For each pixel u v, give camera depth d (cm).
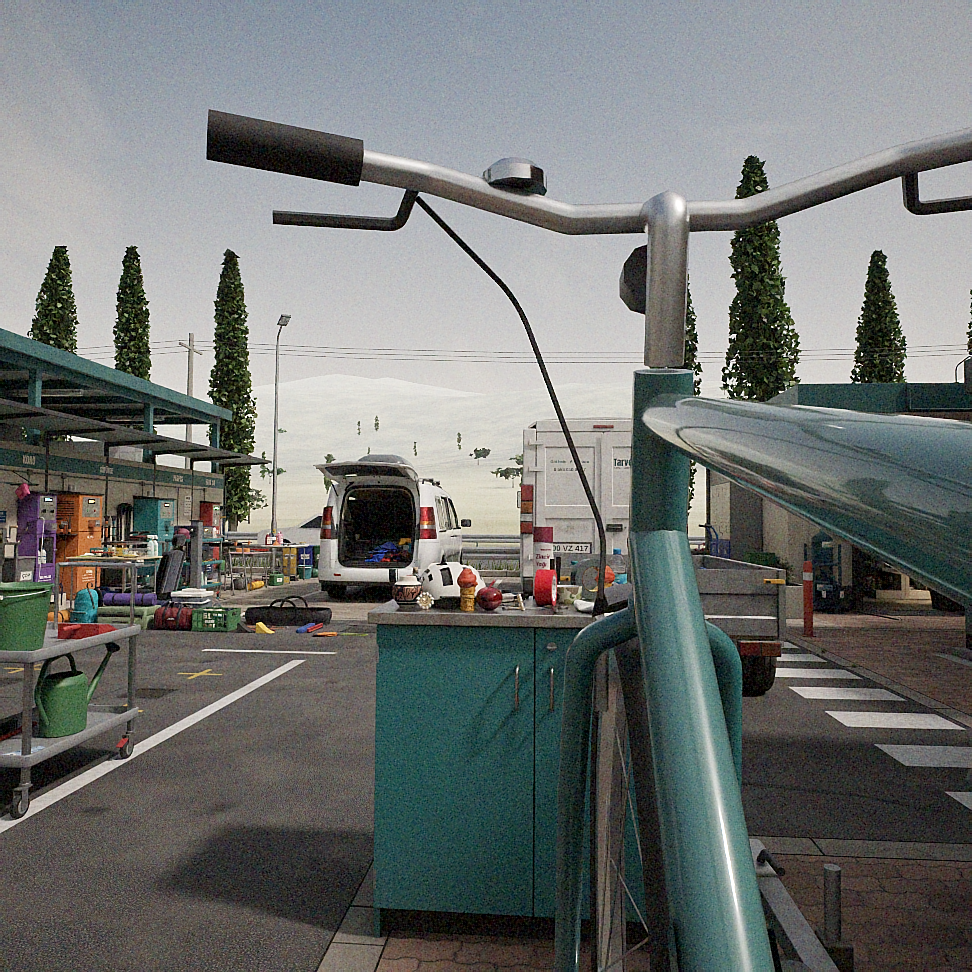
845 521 15.5
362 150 50.0
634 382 49.0
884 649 692.7
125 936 204.2
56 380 1225.5
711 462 28.4
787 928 153.0
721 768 37.1
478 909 201.1
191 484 1504.0
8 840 264.5
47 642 330.8
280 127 48.5
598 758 90.1
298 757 362.4
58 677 339.9
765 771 346.7
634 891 197.6
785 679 555.0
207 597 828.9
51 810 292.6
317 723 424.1
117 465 1243.1
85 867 244.7
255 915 216.1
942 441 12.8
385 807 204.6
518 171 51.3
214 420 1635.8
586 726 54.9
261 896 227.2
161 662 602.3
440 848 202.7
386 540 1122.0
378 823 204.5
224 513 1665.3
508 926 206.0
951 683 543.5
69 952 196.2
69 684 326.7
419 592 214.2
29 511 1004.5
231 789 318.1
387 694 206.0
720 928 31.5
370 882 236.8
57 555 1067.6
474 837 202.0
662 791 37.3
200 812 292.5
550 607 211.1
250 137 47.7
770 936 32.6
